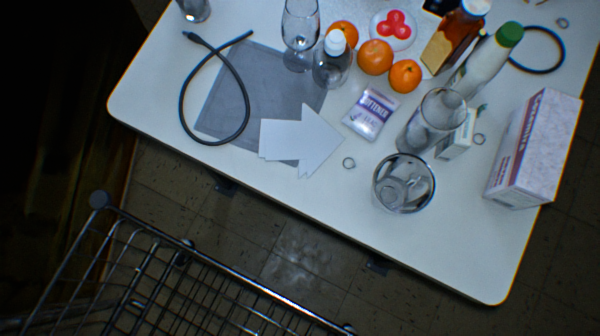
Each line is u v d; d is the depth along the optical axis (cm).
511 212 69.6
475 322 146.1
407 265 68.1
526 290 148.3
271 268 151.7
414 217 69.7
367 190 70.9
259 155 72.3
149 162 161.8
